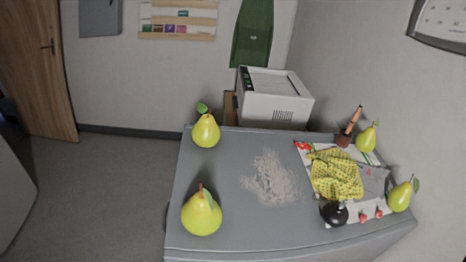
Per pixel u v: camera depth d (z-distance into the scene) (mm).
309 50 1293
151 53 1651
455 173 334
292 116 1126
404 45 509
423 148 434
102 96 1830
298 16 1465
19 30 1187
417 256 385
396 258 442
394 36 553
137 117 1976
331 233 392
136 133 2069
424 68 432
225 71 1773
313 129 1204
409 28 473
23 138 1724
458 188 325
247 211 431
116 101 1869
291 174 530
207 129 543
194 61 1713
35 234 1019
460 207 318
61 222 1157
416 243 395
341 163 537
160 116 1982
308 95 1110
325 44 1085
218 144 594
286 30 1596
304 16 1357
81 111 1902
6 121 1876
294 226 408
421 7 409
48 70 1422
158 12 1463
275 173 528
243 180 500
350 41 847
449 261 323
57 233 1075
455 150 338
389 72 604
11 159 1020
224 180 494
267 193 475
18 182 1059
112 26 1396
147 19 1485
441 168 366
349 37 852
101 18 1345
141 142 2045
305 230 400
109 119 1972
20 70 1374
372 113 707
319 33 1151
